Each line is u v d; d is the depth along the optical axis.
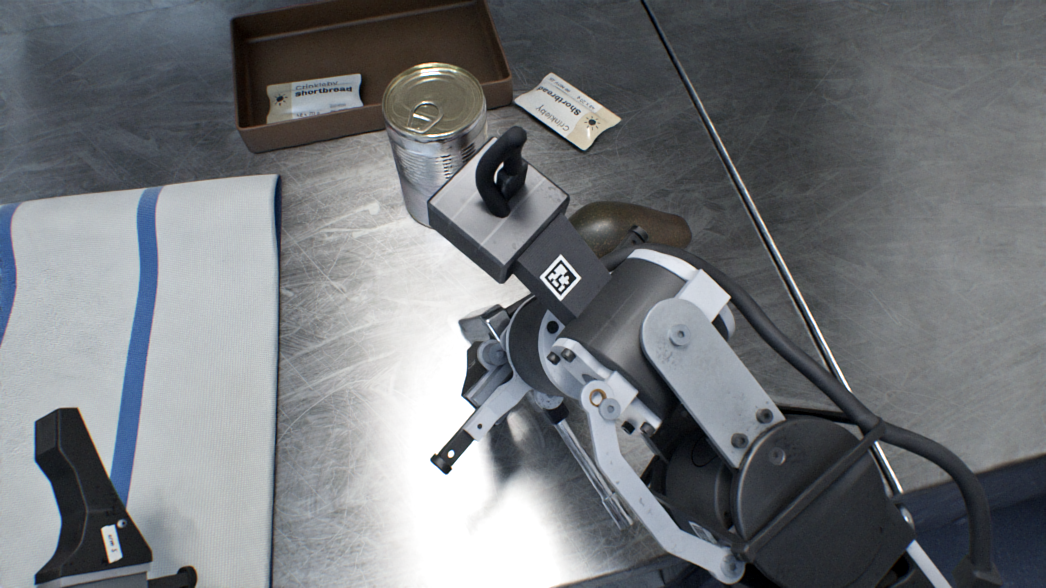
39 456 0.346
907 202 0.589
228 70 0.677
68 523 0.344
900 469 0.477
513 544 0.455
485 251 0.276
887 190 0.596
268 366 0.515
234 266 0.554
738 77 0.665
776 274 0.555
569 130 0.622
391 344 0.528
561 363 0.302
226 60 0.684
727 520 0.277
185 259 0.554
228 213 0.561
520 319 0.365
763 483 0.258
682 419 0.327
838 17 0.705
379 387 0.511
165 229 0.556
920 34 0.692
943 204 0.588
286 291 0.552
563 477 0.476
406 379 0.514
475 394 0.387
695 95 0.654
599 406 0.262
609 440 0.262
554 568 0.447
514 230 0.279
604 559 0.450
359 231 0.580
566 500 0.469
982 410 0.497
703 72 0.668
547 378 0.335
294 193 0.601
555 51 0.685
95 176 0.612
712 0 0.720
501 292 0.550
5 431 0.489
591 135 0.616
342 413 0.501
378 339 0.530
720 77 0.665
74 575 0.323
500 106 0.647
